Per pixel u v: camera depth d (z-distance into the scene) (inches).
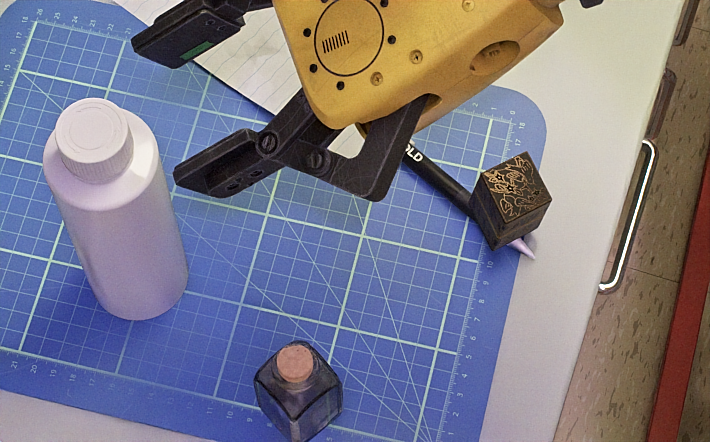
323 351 33.95
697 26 77.76
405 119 26.74
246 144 27.62
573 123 36.01
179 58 29.65
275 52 36.63
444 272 34.59
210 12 28.60
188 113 36.14
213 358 33.93
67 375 33.83
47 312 34.37
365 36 26.46
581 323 34.21
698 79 76.67
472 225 35.00
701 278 67.16
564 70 36.52
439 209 35.16
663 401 65.16
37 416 33.59
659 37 36.81
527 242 34.93
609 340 71.75
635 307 72.33
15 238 35.04
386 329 34.12
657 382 70.98
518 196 33.90
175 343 34.07
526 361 33.90
